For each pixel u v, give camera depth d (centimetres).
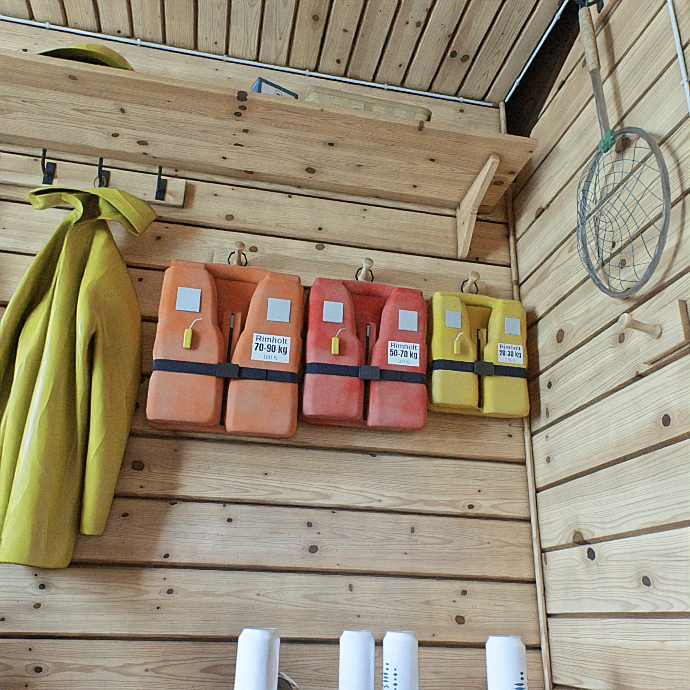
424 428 167.0
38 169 169.7
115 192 161.0
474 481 164.6
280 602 145.6
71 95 156.0
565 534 150.2
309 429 161.0
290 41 192.6
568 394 154.9
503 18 182.6
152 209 164.8
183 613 141.0
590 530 140.8
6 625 134.0
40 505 130.0
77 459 138.5
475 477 165.0
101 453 139.0
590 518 141.2
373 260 181.9
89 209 163.4
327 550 151.5
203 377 149.8
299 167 177.8
